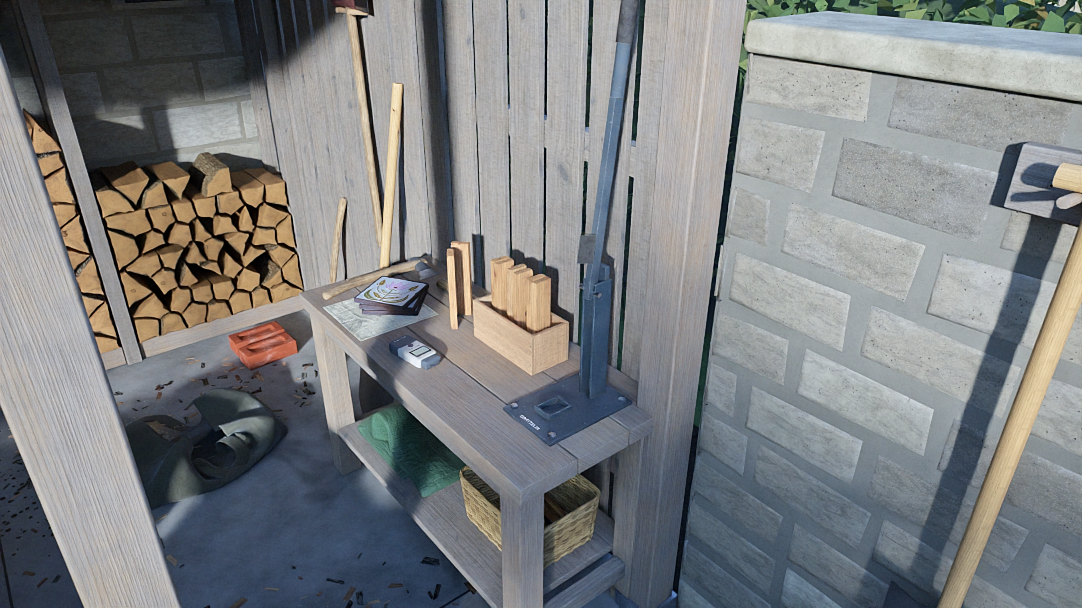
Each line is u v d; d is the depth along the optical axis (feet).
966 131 3.456
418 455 7.077
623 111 5.067
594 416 5.321
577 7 5.127
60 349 2.520
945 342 3.831
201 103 10.412
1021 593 3.904
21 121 2.224
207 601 6.502
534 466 4.879
